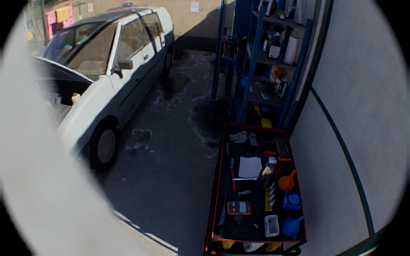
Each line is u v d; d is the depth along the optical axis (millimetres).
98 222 80
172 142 2419
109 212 92
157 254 1346
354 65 783
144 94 2781
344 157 838
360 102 738
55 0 4156
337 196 818
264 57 1419
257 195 979
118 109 2014
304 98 1495
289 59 1357
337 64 973
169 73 3940
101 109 1672
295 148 1582
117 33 1860
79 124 1386
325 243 767
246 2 2285
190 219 1653
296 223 760
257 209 911
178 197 1831
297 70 1338
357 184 669
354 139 769
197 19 4652
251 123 1917
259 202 944
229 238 785
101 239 81
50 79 1718
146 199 1774
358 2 623
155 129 2582
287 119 1620
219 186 1018
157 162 2155
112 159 2030
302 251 975
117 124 2170
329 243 730
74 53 2674
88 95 1513
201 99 3226
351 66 815
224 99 3276
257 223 847
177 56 4767
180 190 1897
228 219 865
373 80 622
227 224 843
